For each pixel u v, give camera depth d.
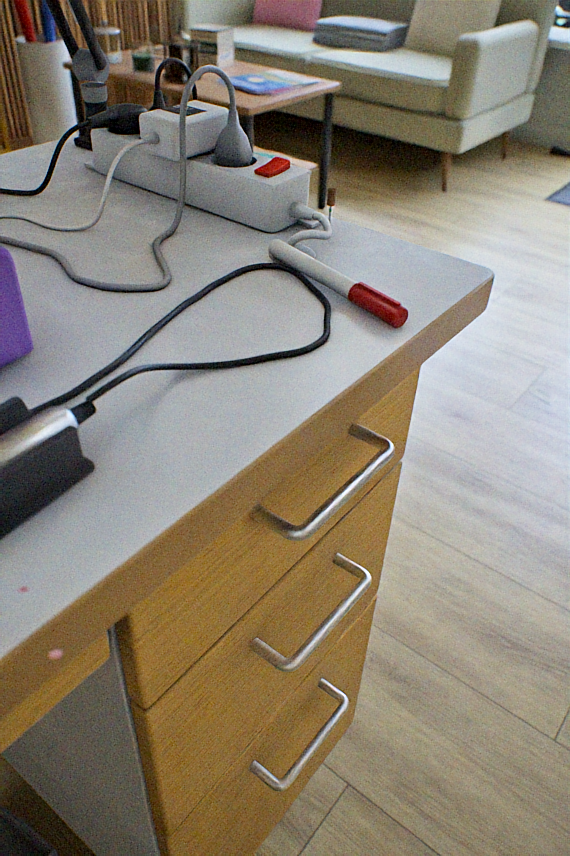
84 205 0.617
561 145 3.403
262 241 0.569
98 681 0.461
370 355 0.437
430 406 1.683
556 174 3.112
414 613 1.202
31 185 0.651
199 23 3.294
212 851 0.670
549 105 3.357
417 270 0.537
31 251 0.538
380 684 1.092
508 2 2.881
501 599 1.232
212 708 0.520
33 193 0.624
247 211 0.582
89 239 0.560
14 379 0.403
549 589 1.254
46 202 0.619
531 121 3.443
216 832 0.655
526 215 2.703
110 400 0.390
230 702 0.545
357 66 2.795
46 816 0.922
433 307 0.491
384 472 0.612
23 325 0.405
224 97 2.182
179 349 0.435
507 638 1.168
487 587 1.252
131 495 0.331
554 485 1.475
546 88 3.329
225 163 0.599
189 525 0.326
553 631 1.183
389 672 1.110
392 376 0.452
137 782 0.525
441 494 1.440
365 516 0.620
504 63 2.697
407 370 0.470
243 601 0.484
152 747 0.467
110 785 0.586
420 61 2.856
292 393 0.402
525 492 1.455
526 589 1.252
